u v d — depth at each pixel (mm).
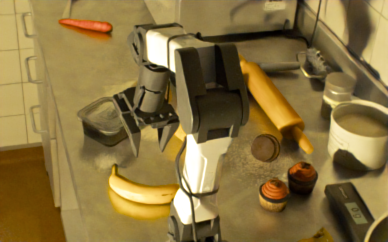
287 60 1967
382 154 1549
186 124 1019
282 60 1965
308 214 1435
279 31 2106
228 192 1478
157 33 1161
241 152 1596
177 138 1628
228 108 1010
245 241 1359
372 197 1436
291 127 1626
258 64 1897
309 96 1814
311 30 2033
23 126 2876
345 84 1678
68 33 2025
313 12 2052
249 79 1781
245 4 2008
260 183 1509
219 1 1977
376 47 1742
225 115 1010
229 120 1017
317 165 1573
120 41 2003
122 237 1349
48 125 2262
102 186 1470
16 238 2586
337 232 1395
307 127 1696
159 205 1431
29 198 2773
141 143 1604
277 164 1567
